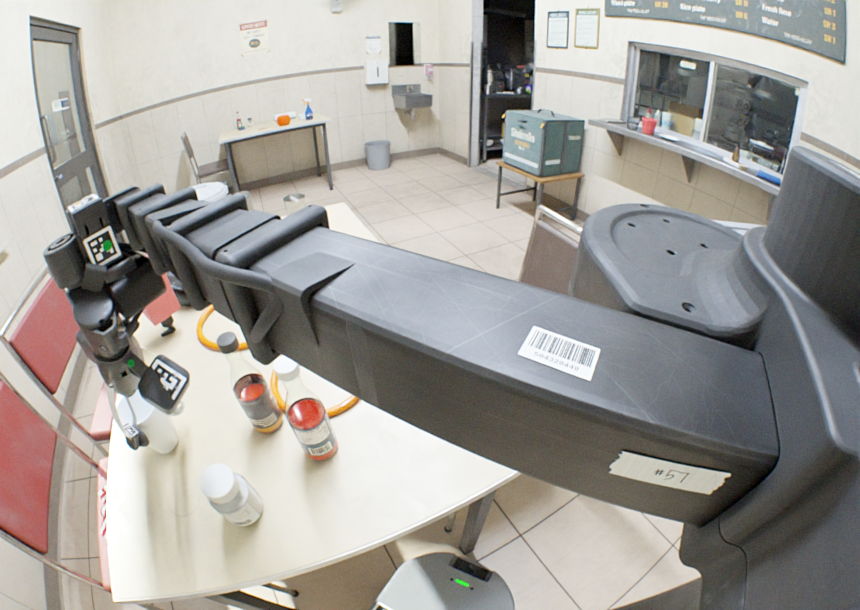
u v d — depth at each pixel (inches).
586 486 3.59
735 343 3.71
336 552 13.91
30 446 15.17
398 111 164.74
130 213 8.72
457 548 36.37
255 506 14.70
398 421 21.03
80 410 46.76
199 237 6.28
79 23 55.37
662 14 62.40
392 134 169.53
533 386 3.31
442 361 3.72
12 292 34.55
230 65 117.42
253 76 124.77
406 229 109.74
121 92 97.41
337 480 17.47
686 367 3.28
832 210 2.38
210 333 27.32
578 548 34.70
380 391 4.68
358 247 5.59
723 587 2.13
